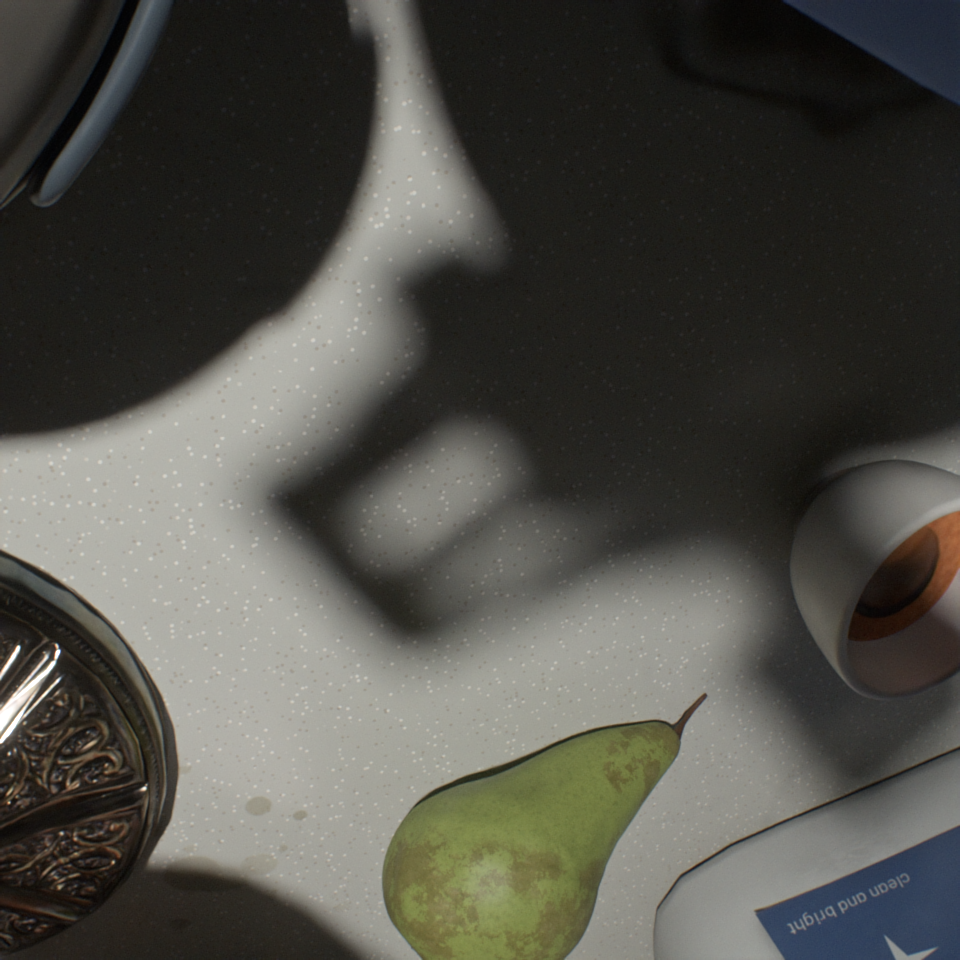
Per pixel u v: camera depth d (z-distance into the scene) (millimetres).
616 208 249
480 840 273
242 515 257
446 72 224
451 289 247
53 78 112
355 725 295
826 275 274
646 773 305
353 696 291
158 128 212
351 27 214
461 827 277
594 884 286
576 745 305
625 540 293
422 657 291
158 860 298
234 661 275
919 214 274
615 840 295
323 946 333
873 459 307
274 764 294
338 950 336
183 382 238
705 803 354
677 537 298
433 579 281
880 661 295
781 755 355
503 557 284
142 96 208
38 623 238
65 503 242
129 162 213
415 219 237
